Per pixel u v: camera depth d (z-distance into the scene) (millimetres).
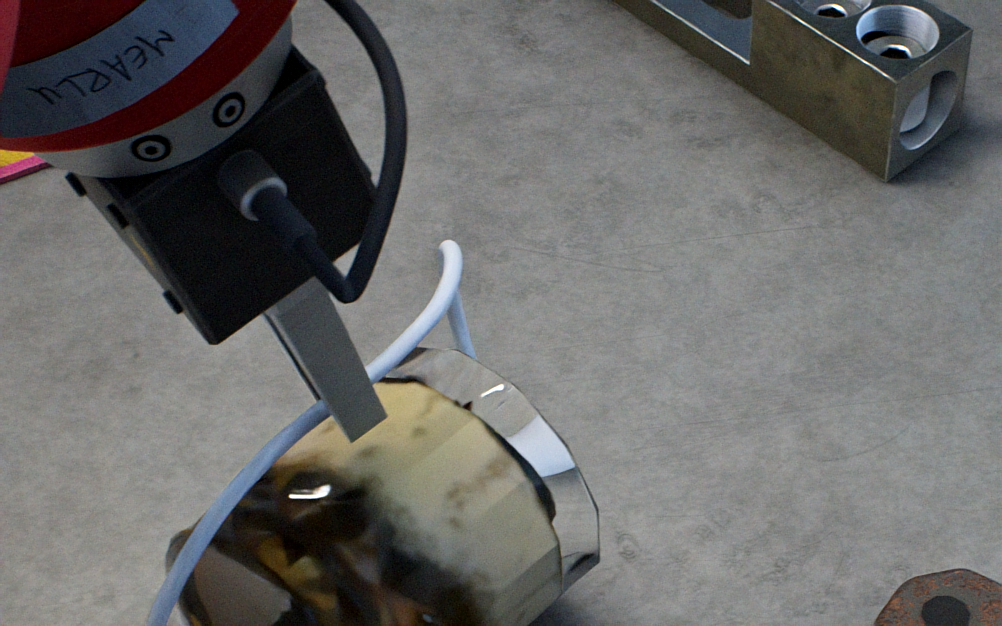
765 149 979
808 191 967
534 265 940
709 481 883
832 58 954
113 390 898
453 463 780
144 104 578
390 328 919
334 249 665
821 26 954
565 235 949
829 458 891
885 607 799
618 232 951
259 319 920
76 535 860
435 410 788
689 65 1005
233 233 641
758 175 971
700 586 856
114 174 619
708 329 924
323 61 999
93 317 917
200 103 585
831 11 979
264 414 894
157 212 623
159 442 885
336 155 645
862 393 909
